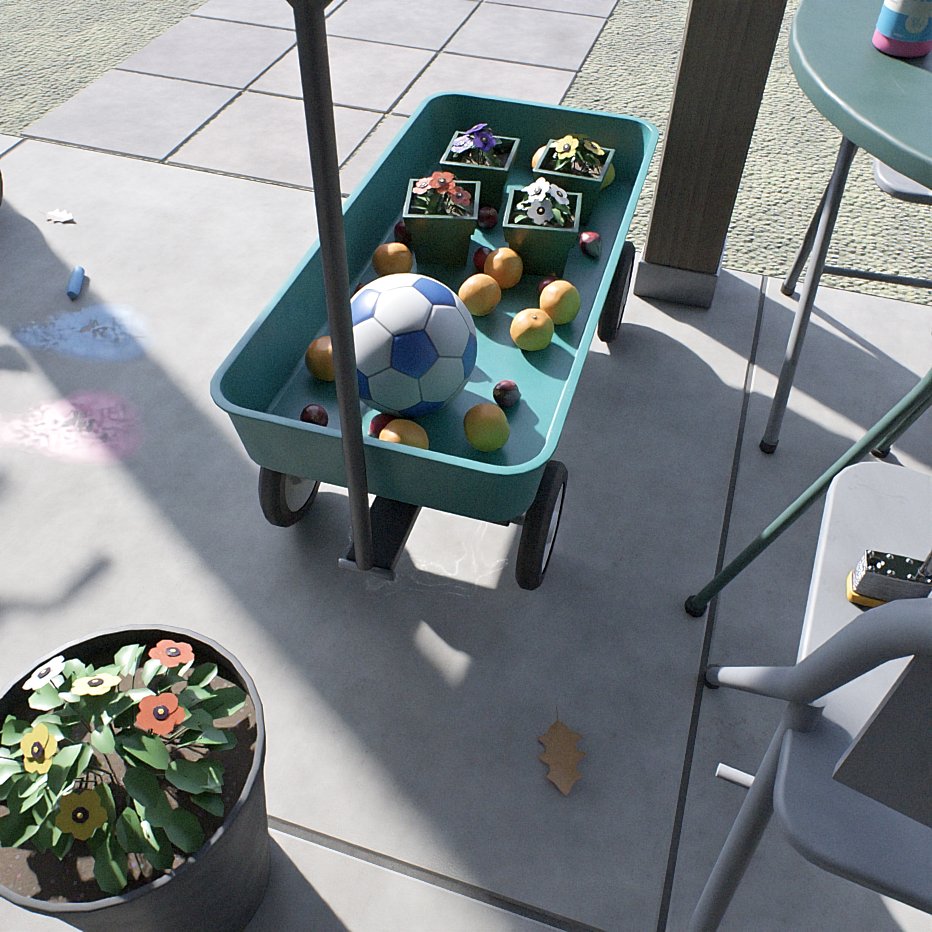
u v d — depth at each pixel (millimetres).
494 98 1527
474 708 1121
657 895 971
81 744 708
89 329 1633
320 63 646
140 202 1936
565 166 1395
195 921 812
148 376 1546
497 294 1248
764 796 648
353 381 864
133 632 848
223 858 760
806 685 478
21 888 707
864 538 731
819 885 980
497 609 1223
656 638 1194
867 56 745
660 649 1183
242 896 872
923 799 394
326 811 1030
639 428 1471
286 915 953
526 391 1170
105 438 1441
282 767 1065
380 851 1000
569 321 1251
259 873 903
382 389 1034
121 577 1253
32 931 940
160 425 1463
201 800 738
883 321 1675
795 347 1382
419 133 1499
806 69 732
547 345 1213
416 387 1030
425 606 1225
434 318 1018
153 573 1259
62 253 1800
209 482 1378
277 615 1213
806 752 603
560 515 1274
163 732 708
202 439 1442
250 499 1355
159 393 1516
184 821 720
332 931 943
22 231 1853
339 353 835
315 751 1080
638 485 1384
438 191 1292
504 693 1136
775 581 1261
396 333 1007
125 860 698
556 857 997
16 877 713
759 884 980
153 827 709
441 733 1097
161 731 708
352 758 1074
